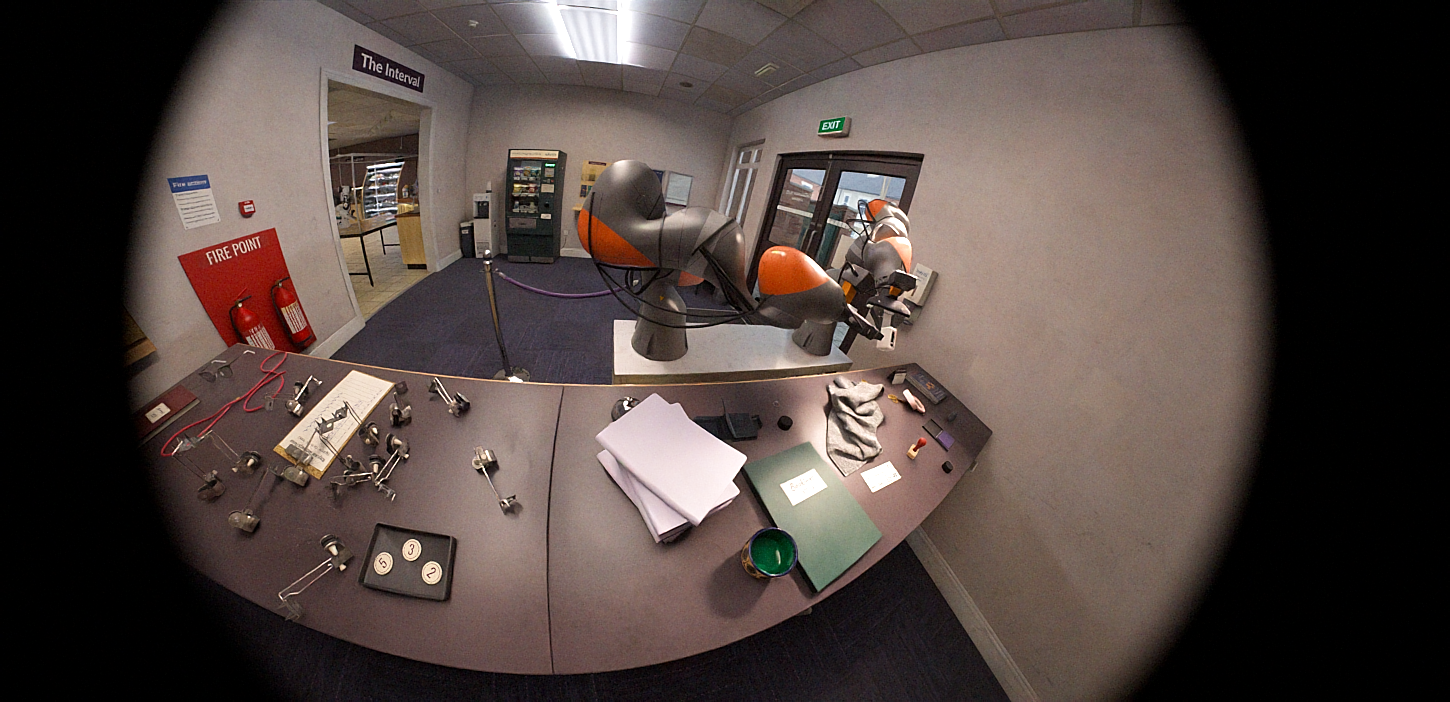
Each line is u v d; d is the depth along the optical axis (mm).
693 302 3512
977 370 861
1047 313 528
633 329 1115
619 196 421
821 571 301
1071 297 417
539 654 131
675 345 969
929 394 894
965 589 509
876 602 667
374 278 2027
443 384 471
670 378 925
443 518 236
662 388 699
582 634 177
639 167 436
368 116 1745
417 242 2399
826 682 360
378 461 216
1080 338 377
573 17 1123
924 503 435
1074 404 369
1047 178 438
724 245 434
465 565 194
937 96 855
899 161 1310
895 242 636
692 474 358
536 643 143
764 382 816
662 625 217
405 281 2221
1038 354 562
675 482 341
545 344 2044
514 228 3187
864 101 1403
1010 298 707
